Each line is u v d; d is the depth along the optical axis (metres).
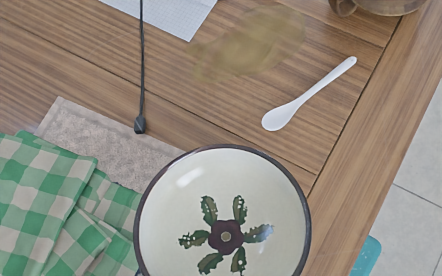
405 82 0.547
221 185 0.492
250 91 0.552
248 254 0.473
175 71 0.565
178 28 0.585
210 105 0.548
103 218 0.501
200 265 0.470
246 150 0.469
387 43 0.572
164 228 0.474
